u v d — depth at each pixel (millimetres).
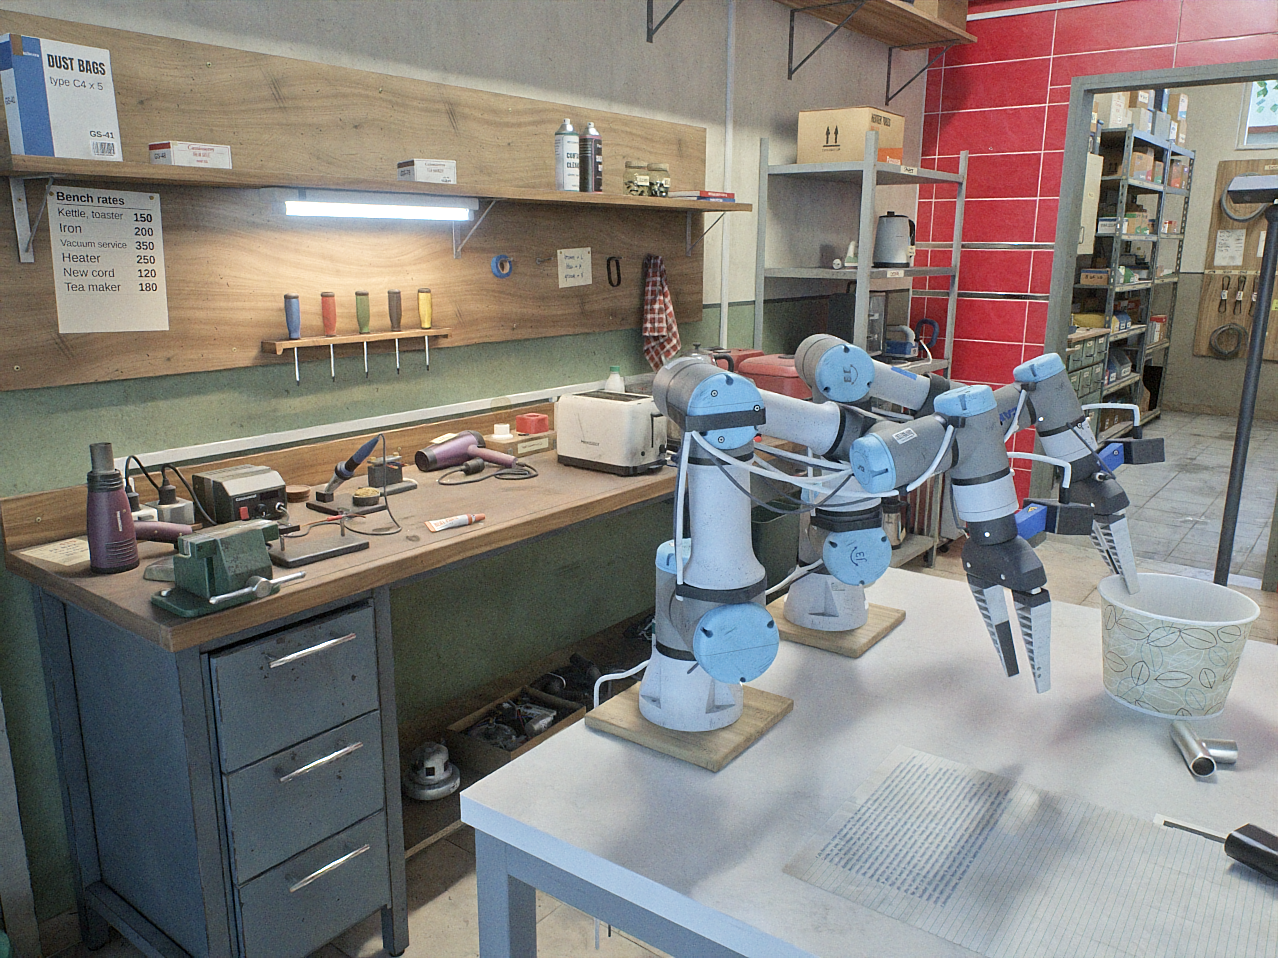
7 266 1776
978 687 1308
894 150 3779
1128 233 6636
